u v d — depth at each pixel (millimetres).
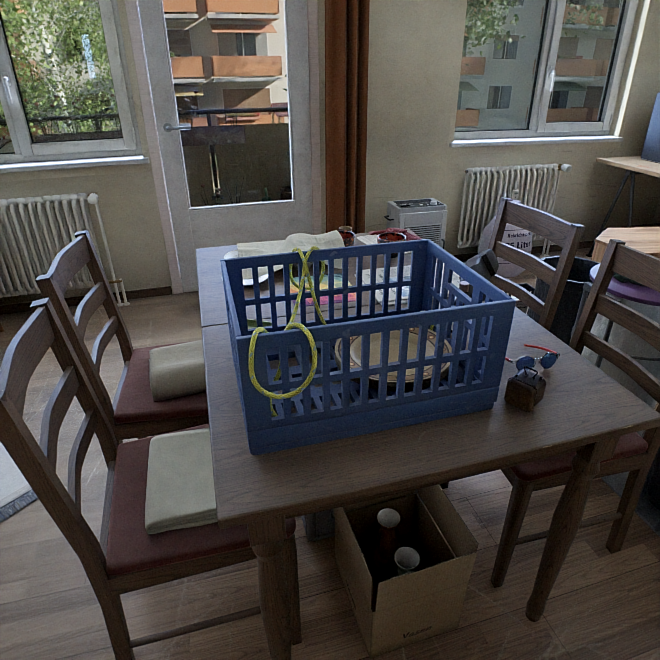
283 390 784
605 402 957
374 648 1205
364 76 2733
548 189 3485
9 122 2595
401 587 1093
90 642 1255
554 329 2093
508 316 843
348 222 3140
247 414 787
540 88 3343
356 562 1184
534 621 1301
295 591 1143
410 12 2808
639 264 1314
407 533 1518
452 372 868
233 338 845
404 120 3097
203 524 1041
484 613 1327
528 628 1287
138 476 1166
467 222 3428
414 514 1478
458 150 3292
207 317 1288
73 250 1387
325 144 2880
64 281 1297
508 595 1372
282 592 922
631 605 1335
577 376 1038
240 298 1058
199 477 1138
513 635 1272
